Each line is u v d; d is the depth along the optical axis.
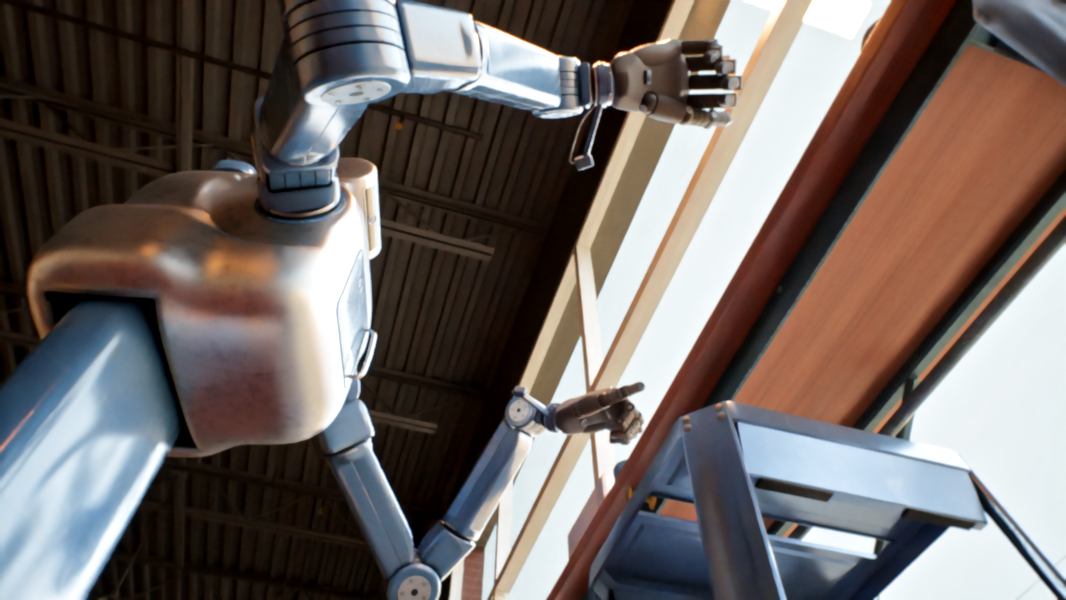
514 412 1.523
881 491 0.587
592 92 1.029
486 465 1.506
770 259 0.857
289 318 0.976
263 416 1.057
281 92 0.795
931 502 0.595
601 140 3.581
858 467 0.598
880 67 0.717
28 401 0.785
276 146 0.909
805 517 0.713
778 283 0.879
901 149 0.771
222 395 1.027
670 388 1.017
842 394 0.993
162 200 1.102
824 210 0.814
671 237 2.262
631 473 1.093
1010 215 0.820
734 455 0.554
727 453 0.560
